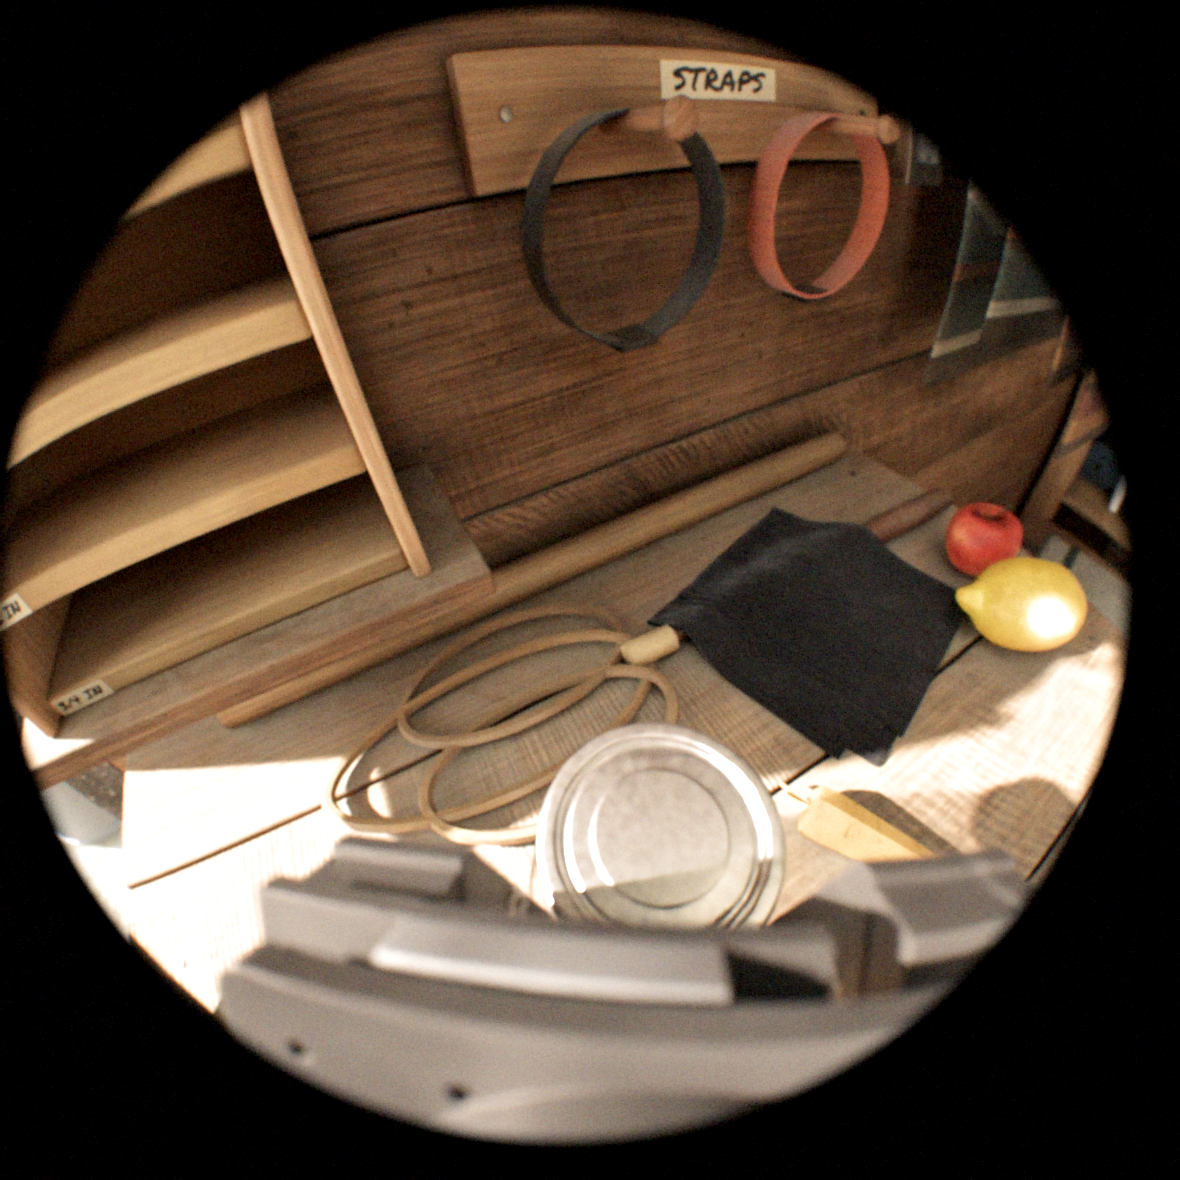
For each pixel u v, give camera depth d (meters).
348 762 0.340
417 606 0.267
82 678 0.226
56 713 0.224
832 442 0.525
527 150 0.257
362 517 0.297
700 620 0.381
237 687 0.242
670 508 0.469
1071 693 0.320
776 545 0.447
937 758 0.307
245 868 0.300
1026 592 0.316
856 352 0.521
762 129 0.304
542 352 0.360
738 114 0.290
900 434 0.673
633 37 0.248
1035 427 0.952
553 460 0.424
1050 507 1.122
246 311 0.180
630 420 0.436
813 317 0.460
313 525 0.297
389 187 0.253
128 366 0.162
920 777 0.300
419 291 0.296
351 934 0.062
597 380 0.396
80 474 0.251
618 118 0.246
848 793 0.300
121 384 0.164
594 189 0.303
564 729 0.355
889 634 0.371
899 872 0.067
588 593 0.446
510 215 0.292
